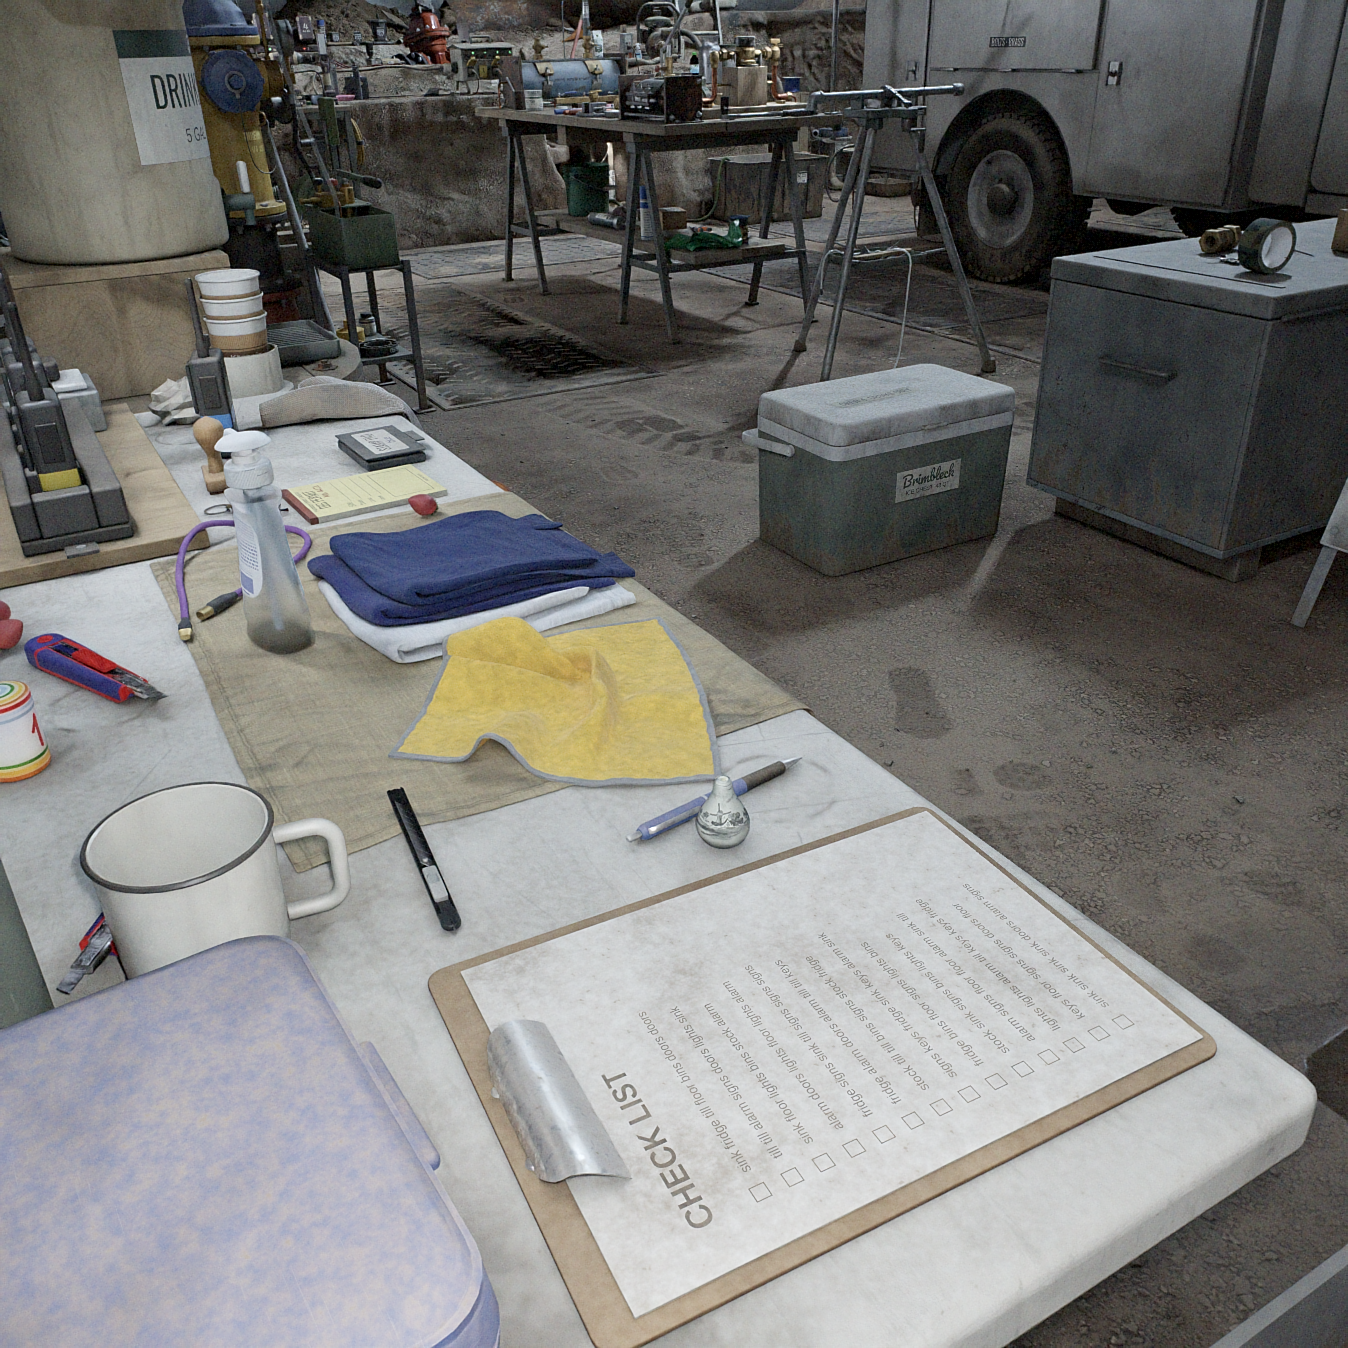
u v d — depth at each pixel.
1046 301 5.662
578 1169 0.484
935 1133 0.512
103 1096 0.425
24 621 1.003
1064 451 3.000
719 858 0.693
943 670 2.439
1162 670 2.418
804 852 0.691
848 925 0.632
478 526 1.113
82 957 0.607
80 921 0.656
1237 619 2.614
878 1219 0.477
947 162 6.387
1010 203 5.912
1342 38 4.327
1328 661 2.435
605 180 6.118
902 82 6.267
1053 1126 0.515
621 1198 0.487
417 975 0.612
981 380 2.990
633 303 5.862
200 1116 0.416
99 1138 0.409
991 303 5.640
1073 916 0.641
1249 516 2.666
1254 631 2.561
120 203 1.690
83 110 1.631
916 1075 0.540
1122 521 2.896
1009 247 5.973
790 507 2.924
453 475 1.316
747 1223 0.475
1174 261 2.789
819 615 2.680
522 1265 0.466
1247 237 2.600
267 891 0.594
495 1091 0.538
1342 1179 1.348
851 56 10.146
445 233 7.656
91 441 1.221
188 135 1.744
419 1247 0.369
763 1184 0.491
